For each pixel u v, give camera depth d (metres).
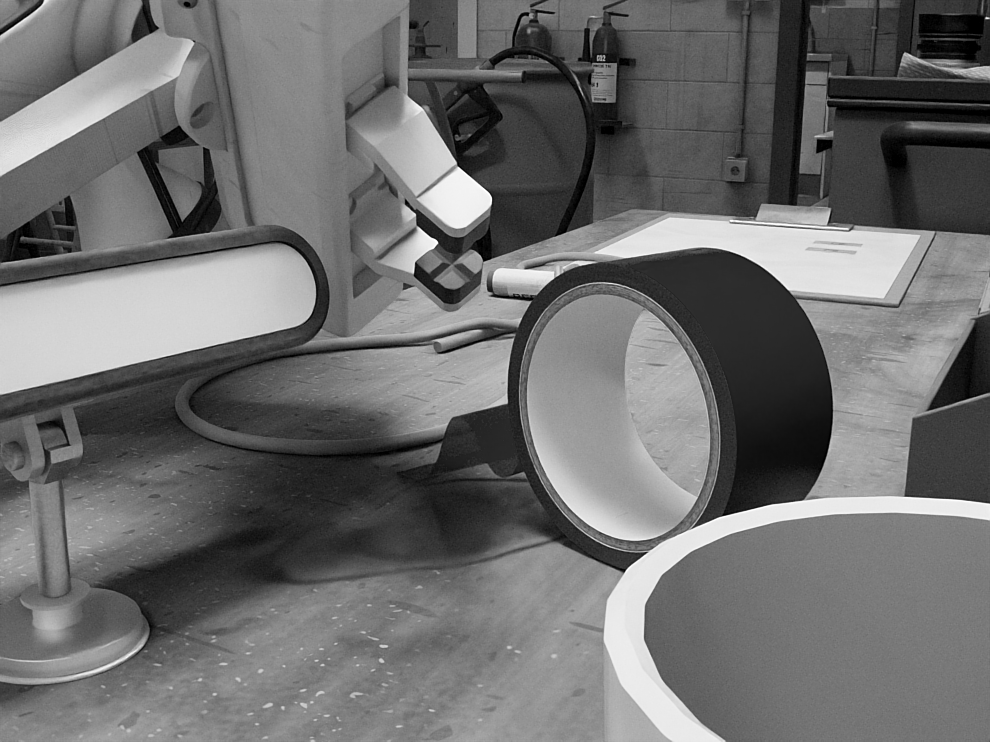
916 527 0.156
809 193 7.929
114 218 0.924
